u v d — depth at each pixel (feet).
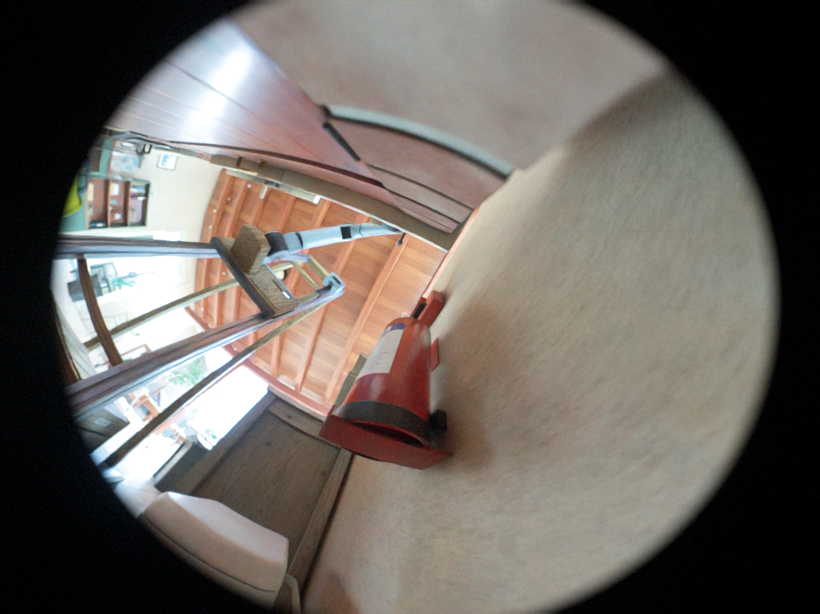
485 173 0.221
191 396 1.031
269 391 2.232
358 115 0.184
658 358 0.178
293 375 9.084
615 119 0.354
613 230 0.401
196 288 8.101
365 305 7.305
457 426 0.709
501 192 2.480
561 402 0.360
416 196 0.560
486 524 0.239
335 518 0.992
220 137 0.361
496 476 0.359
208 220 6.846
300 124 0.239
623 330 0.288
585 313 0.433
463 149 0.199
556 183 0.896
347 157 0.410
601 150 0.485
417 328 1.423
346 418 0.565
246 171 0.817
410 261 7.169
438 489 0.492
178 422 6.990
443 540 0.263
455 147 0.202
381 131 0.206
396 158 0.297
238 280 1.531
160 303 5.504
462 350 1.154
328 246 7.136
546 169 1.123
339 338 8.203
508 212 1.680
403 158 0.286
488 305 1.149
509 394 0.566
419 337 1.303
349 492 1.237
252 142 0.413
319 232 2.524
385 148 0.265
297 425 2.050
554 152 1.056
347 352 7.930
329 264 7.331
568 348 0.439
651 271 0.247
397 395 0.708
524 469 0.309
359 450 0.629
